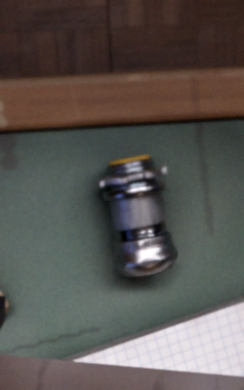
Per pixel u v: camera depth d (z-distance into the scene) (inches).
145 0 39.70
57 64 39.98
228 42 40.81
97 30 39.79
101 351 13.28
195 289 13.56
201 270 13.48
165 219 12.46
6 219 12.80
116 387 5.15
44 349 13.50
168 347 13.42
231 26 40.61
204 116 12.78
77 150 12.65
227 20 40.50
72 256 13.12
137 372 5.36
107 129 12.62
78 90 12.38
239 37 40.82
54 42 39.67
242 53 41.06
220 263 13.50
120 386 5.17
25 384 5.09
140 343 13.34
